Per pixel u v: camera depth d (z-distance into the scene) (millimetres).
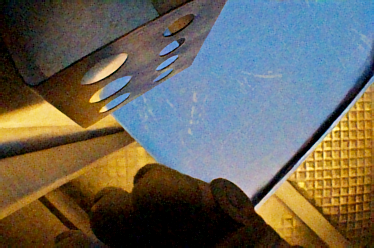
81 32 136
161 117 223
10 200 136
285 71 220
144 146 236
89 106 129
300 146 221
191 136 223
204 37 139
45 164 199
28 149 193
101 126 373
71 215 558
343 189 642
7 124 144
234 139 222
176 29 171
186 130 223
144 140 229
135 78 133
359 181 644
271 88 220
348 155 642
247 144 222
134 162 628
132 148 626
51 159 213
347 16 217
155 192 61
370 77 214
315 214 586
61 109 110
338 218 644
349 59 218
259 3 218
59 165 216
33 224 556
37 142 201
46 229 557
